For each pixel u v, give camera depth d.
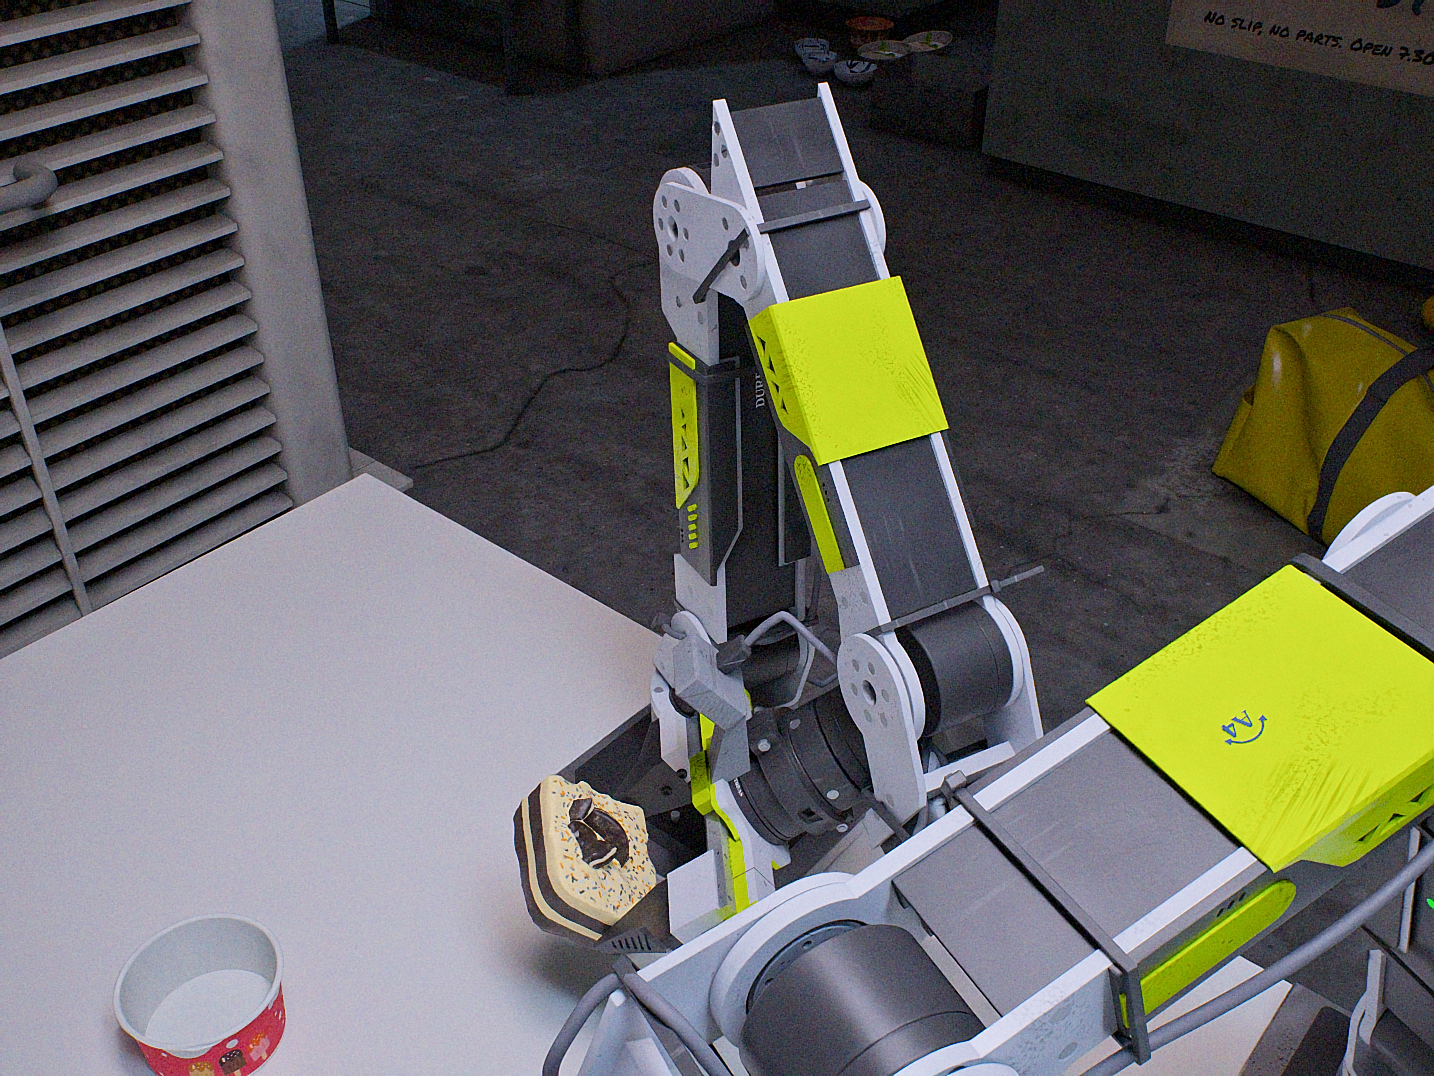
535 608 1.110
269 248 1.491
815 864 0.876
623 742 0.940
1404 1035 0.607
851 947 0.350
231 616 1.099
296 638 1.078
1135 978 0.332
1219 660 0.385
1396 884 0.363
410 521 1.208
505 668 1.051
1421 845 0.505
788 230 0.631
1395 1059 0.613
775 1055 0.343
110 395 1.454
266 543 1.180
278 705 1.015
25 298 1.307
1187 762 0.366
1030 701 0.639
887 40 4.772
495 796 0.943
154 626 1.088
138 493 1.526
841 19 5.119
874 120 4.258
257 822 0.922
